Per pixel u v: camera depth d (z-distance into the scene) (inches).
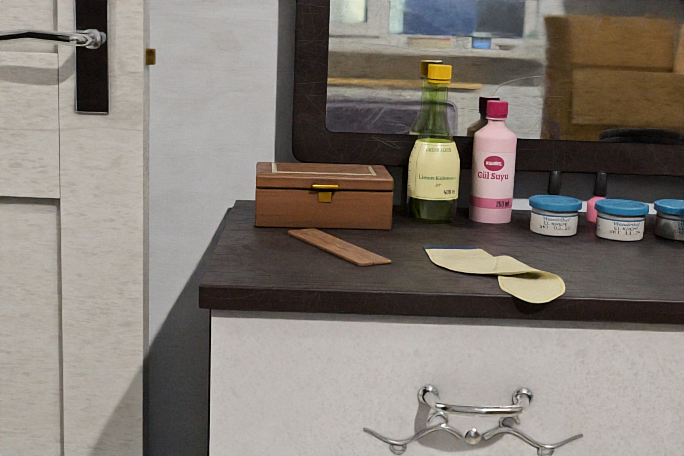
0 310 54.05
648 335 41.70
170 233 59.17
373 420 42.23
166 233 59.16
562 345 41.72
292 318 41.30
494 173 53.87
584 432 42.49
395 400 42.07
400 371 41.83
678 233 51.87
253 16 56.81
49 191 52.19
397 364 41.77
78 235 52.61
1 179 52.11
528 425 42.39
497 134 53.63
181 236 59.21
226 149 58.25
